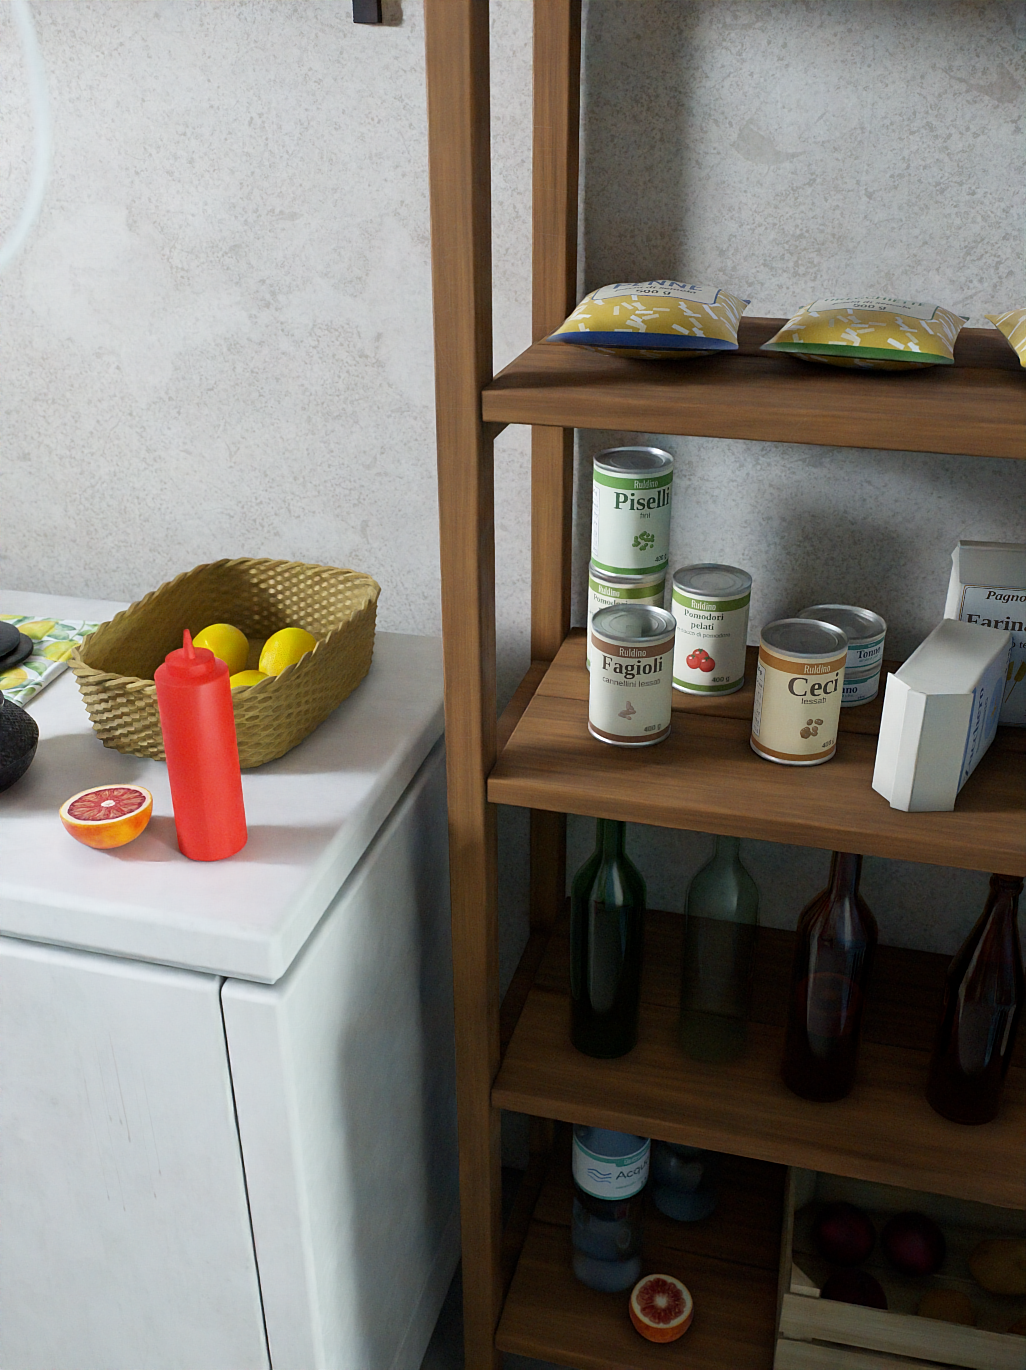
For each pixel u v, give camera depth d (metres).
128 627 1.262
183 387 1.436
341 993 1.103
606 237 1.248
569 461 1.317
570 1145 1.709
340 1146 1.146
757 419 0.931
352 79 1.244
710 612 1.228
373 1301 1.301
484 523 1.035
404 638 1.415
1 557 1.603
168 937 0.978
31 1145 1.135
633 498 1.209
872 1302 1.427
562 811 1.124
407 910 1.261
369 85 1.243
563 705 1.252
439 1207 1.521
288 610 1.388
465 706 1.100
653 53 1.167
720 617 1.230
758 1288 1.512
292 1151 1.050
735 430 0.939
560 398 0.963
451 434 0.995
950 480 1.264
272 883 1.008
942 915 1.480
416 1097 1.369
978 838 1.044
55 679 1.327
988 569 1.155
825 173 1.173
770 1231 1.585
